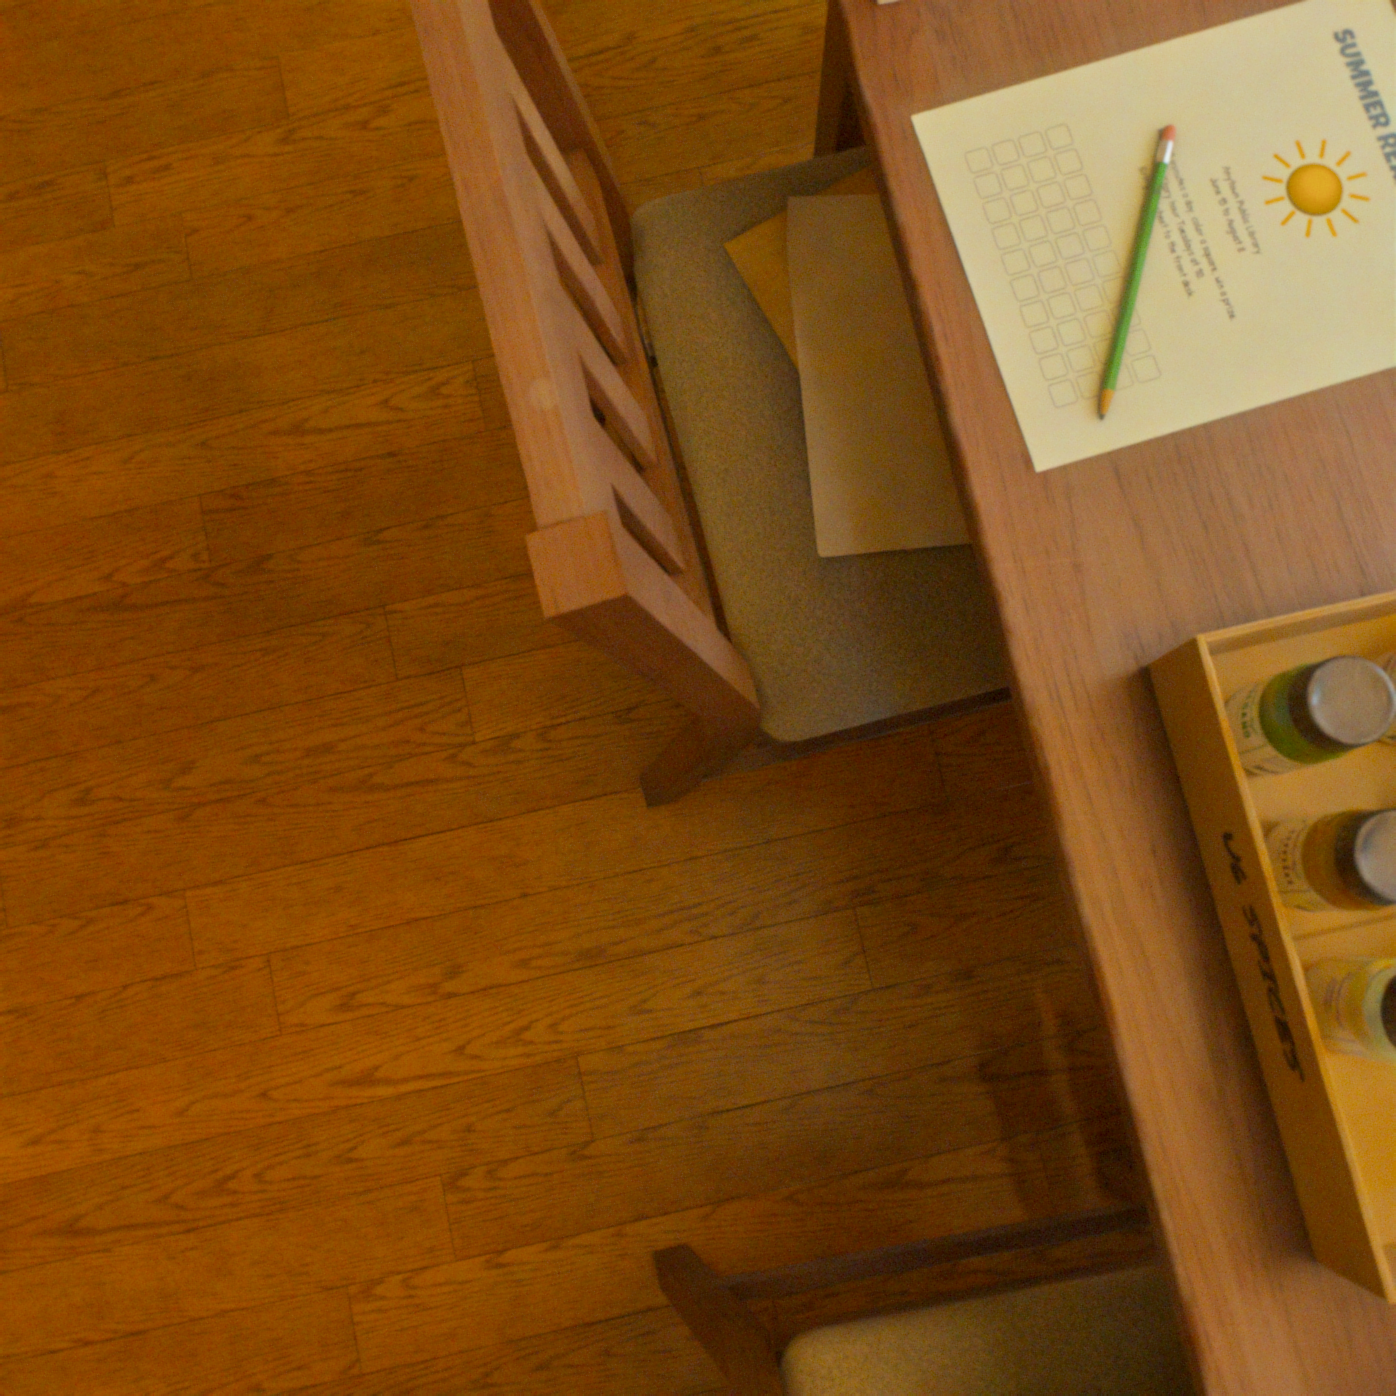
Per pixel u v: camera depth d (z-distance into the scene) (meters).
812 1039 1.449
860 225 1.107
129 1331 1.422
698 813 1.494
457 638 1.536
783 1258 1.413
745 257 1.107
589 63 1.652
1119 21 0.819
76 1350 1.421
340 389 1.592
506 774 1.508
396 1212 1.433
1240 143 0.801
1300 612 0.679
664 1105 1.443
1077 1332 0.968
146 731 1.530
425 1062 1.458
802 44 1.647
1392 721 0.631
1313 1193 0.682
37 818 1.517
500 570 1.548
